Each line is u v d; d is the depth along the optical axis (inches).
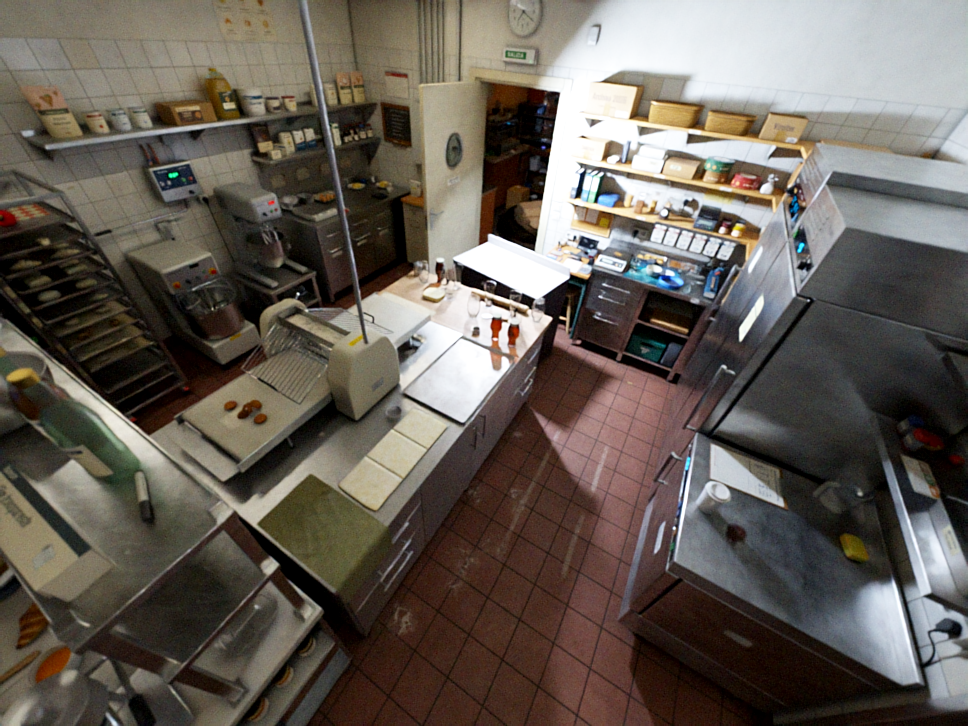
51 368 40.91
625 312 130.80
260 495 60.12
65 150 96.44
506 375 84.57
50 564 24.17
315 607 49.12
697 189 120.38
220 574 37.23
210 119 113.39
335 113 157.54
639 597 66.95
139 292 121.63
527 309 102.92
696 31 101.10
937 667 45.01
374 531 56.75
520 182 273.52
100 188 104.68
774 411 65.65
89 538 27.94
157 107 107.16
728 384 68.32
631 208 129.12
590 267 137.42
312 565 52.83
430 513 77.71
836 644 49.39
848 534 59.50
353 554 54.13
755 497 64.94
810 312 54.81
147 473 32.38
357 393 68.54
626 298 127.77
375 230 166.78
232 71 120.97
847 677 50.78
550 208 148.59
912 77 87.27
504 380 84.29
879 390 55.77
